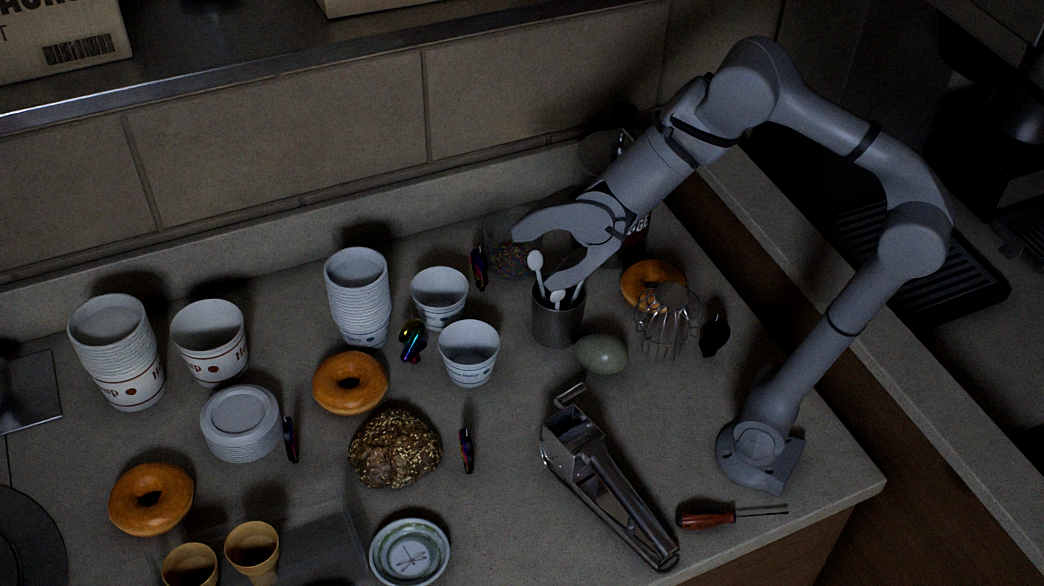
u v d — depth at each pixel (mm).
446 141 1456
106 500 1172
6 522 1136
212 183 1316
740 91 873
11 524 1135
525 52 1406
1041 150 1618
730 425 1310
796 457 1259
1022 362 1470
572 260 1053
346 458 1241
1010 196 1750
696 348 1414
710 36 1551
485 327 1337
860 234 1593
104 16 842
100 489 1181
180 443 1237
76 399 1270
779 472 1242
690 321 1449
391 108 1367
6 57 824
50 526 1137
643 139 965
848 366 1333
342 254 1303
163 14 938
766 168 1667
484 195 1545
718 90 884
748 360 1405
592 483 1237
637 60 1517
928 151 1762
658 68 1549
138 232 1315
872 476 1282
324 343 1369
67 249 1280
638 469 1263
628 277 1453
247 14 947
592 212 988
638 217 1000
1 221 1204
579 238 1019
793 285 1398
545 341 1383
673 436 1303
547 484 1238
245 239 1385
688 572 1178
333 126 1343
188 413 1269
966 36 1227
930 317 1478
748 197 1460
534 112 1496
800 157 1567
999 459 1160
